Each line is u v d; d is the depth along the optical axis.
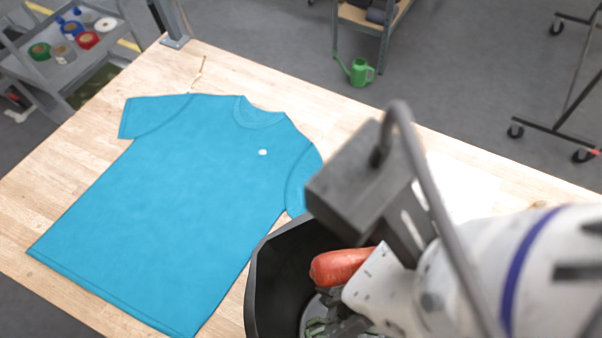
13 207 0.821
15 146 2.043
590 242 0.112
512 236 0.143
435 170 0.862
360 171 0.184
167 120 0.926
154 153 0.881
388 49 2.390
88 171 0.864
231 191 0.833
